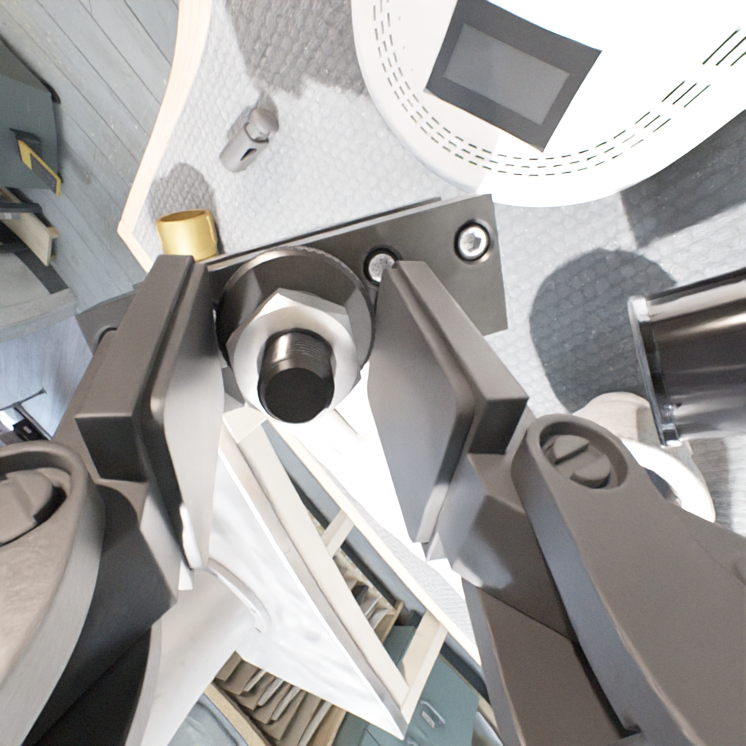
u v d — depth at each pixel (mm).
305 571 356
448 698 1885
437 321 54
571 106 98
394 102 119
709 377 81
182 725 1790
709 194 120
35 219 1951
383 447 75
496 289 89
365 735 1562
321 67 157
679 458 114
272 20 157
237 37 167
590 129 99
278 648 488
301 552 357
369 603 2008
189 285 56
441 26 103
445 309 57
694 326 84
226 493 328
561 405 180
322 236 84
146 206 247
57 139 1642
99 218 1772
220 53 174
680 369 84
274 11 155
